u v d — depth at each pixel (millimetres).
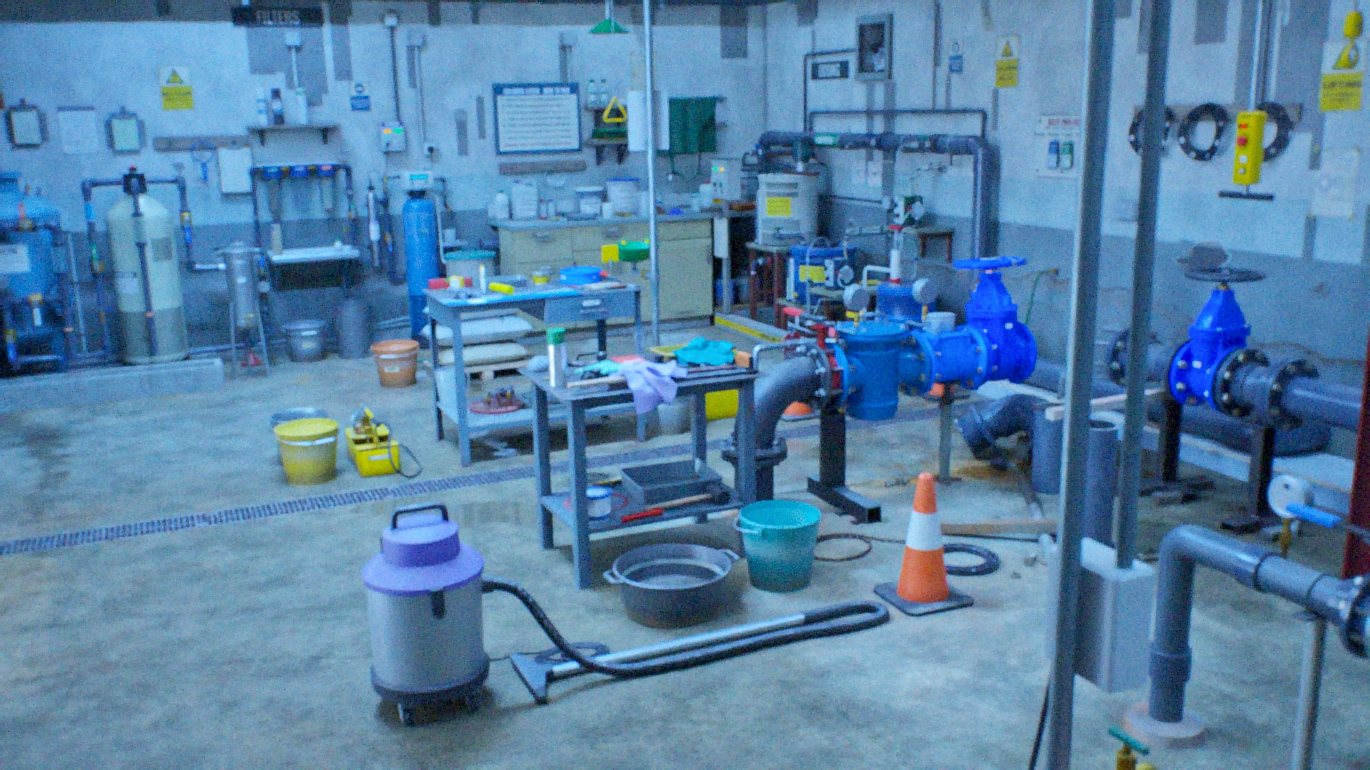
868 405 5081
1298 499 2868
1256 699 3407
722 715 3385
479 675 3417
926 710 3387
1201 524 4801
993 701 3429
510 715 3411
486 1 8551
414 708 3464
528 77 8944
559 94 9049
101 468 5910
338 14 8317
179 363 7599
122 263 7462
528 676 3573
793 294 8357
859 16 8399
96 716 3459
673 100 9284
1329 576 2748
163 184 8082
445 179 8787
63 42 7680
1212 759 3105
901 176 8148
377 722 3389
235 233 8328
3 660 3831
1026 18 6845
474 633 3395
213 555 4705
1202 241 5869
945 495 5221
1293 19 5281
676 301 9133
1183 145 5836
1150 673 3211
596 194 9077
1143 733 3198
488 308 5683
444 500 5306
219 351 8331
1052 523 4588
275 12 8147
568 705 3461
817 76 8993
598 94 9190
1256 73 4130
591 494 4306
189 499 5400
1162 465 5168
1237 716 3316
